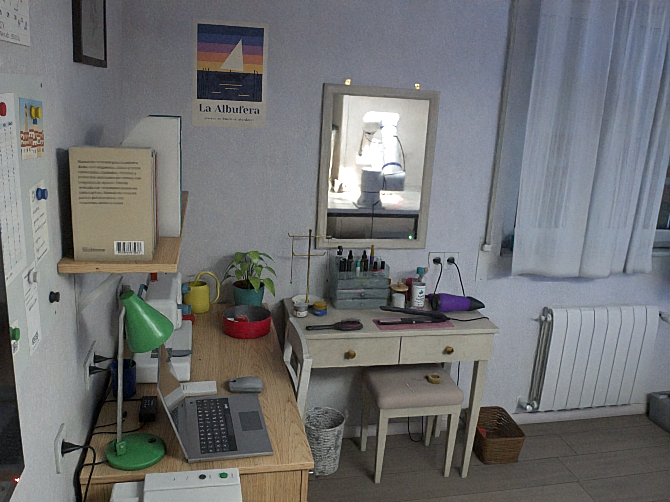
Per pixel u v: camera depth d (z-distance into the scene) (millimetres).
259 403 1757
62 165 1322
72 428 1413
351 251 2596
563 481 2671
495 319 2942
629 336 3005
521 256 2754
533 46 2694
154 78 2313
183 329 2103
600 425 3173
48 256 1165
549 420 3179
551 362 2940
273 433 1626
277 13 2346
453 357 2445
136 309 1378
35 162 1070
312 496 2484
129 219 1305
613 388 3074
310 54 2416
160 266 1323
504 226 2907
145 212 1309
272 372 1984
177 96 2349
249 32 2342
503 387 3063
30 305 1040
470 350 2454
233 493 1325
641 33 2544
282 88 2428
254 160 2482
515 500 2525
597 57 2545
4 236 902
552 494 2576
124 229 1309
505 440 2943
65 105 1343
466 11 2504
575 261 2757
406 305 2651
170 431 1603
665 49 2583
